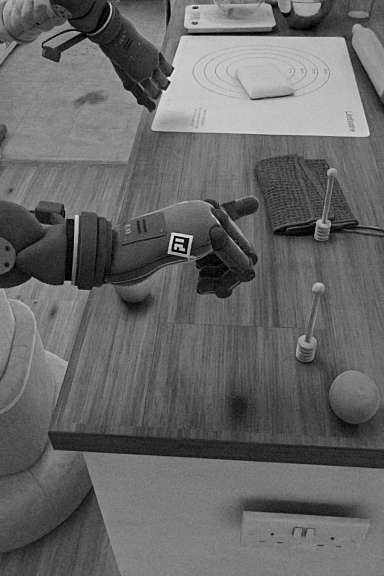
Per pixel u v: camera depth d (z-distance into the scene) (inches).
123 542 30.85
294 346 24.75
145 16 168.22
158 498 26.62
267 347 24.75
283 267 28.65
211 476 24.65
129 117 119.61
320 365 23.92
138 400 22.87
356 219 30.63
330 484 24.30
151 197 33.68
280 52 49.89
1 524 50.25
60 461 52.83
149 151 37.73
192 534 29.32
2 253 16.26
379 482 23.83
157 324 25.97
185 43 52.20
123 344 25.13
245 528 25.74
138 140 38.90
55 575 51.83
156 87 37.82
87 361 24.46
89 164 105.78
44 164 106.27
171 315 26.37
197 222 17.51
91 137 113.57
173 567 32.98
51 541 54.13
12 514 50.21
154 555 31.86
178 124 40.37
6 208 16.69
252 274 18.45
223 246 17.53
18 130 116.73
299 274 28.22
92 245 16.85
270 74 44.15
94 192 98.70
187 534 29.37
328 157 36.48
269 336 25.22
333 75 45.89
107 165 105.32
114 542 30.95
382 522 26.53
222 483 25.03
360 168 35.39
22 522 50.94
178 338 25.29
